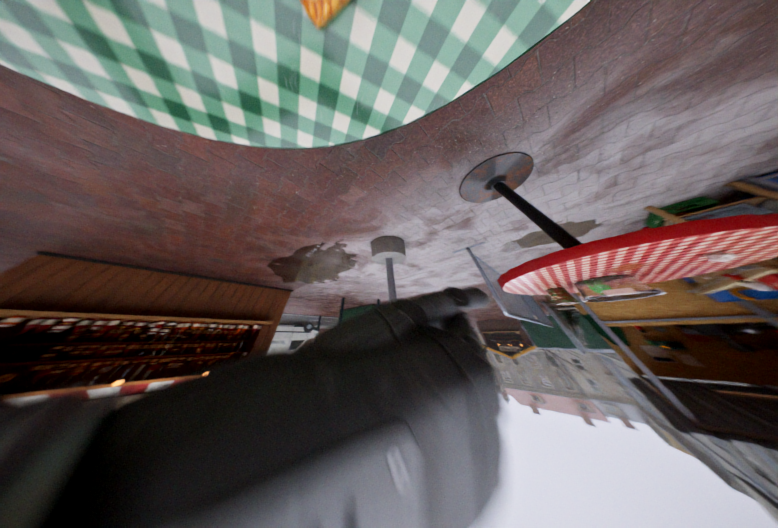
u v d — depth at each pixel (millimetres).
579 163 1121
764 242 415
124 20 119
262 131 184
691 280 1674
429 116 876
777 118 895
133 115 170
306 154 1052
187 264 2597
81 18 118
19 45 129
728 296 1467
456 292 79
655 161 1111
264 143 195
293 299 5021
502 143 1001
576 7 116
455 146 1014
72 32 124
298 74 144
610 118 889
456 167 1140
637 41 656
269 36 126
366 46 131
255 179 1215
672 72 735
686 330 2403
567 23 617
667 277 663
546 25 123
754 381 2282
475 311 7732
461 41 129
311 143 196
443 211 1540
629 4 583
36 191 1299
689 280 1692
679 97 812
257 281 3402
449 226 1752
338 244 2074
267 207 1476
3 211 1499
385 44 130
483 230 1822
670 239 400
